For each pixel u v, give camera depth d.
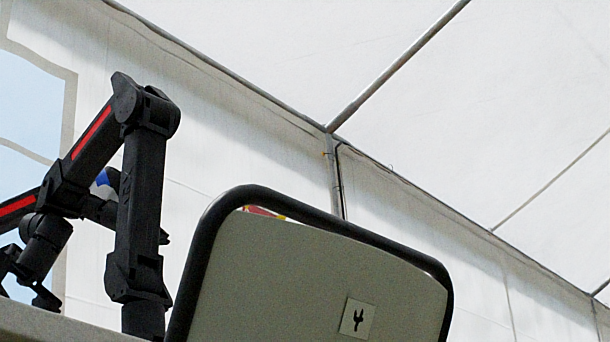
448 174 3.946
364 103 3.408
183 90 2.709
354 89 3.333
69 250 2.076
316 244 0.889
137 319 1.089
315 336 0.891
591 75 3.815
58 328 0.951
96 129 1.324
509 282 4.342
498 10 3.310
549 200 4.444
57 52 2.303
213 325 0.821
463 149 3.848
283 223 0.865
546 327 4.561
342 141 3.360
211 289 0.821
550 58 3.623
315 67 3.171
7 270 1.283
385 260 0.960
